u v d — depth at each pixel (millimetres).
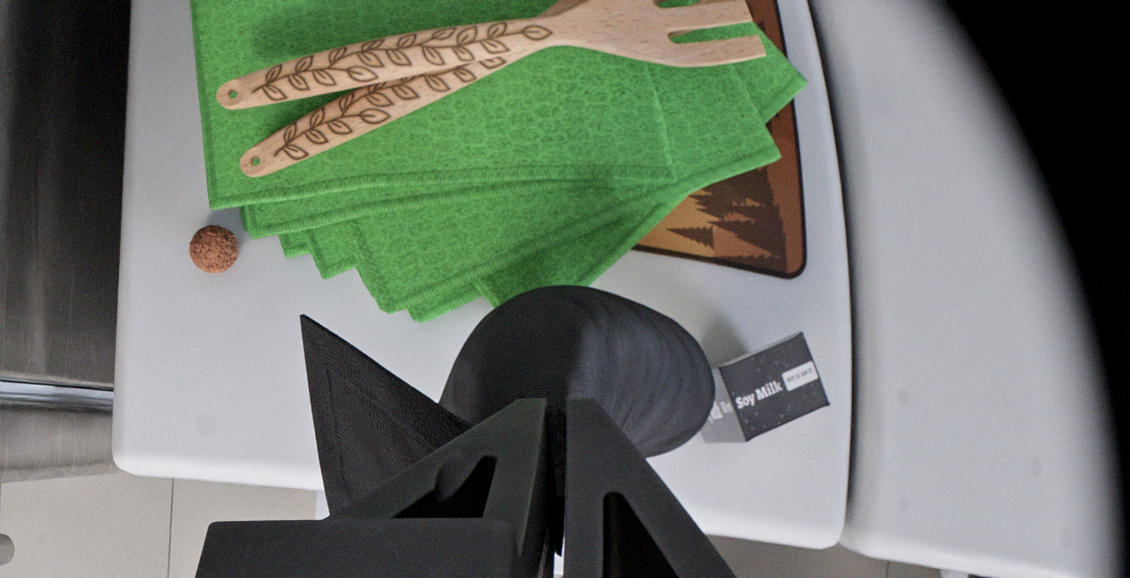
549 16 358
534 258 427
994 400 324
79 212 602
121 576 1581
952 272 326
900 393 359
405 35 388
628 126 371
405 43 388
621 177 379
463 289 459
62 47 550
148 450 562
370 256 452
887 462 369
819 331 379
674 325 311
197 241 506
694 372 291
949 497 350
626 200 387
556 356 142
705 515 428
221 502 1489
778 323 391
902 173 331
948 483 349
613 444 107
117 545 1576
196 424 547
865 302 366
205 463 549
